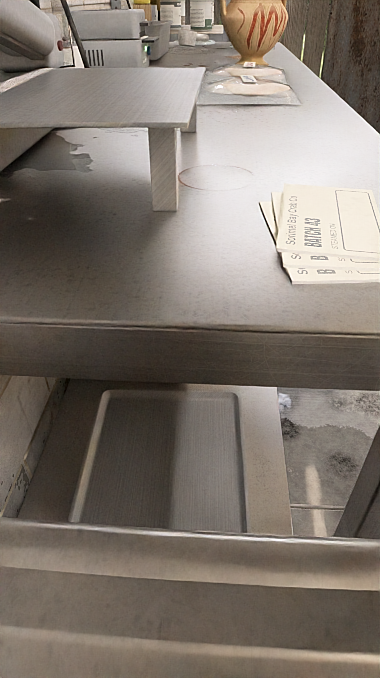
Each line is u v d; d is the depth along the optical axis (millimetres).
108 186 401
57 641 122
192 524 822
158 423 1014
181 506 851
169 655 120
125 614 128
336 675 117
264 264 287
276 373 255
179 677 118
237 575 136
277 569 137
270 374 256
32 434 1053
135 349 251
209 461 932
